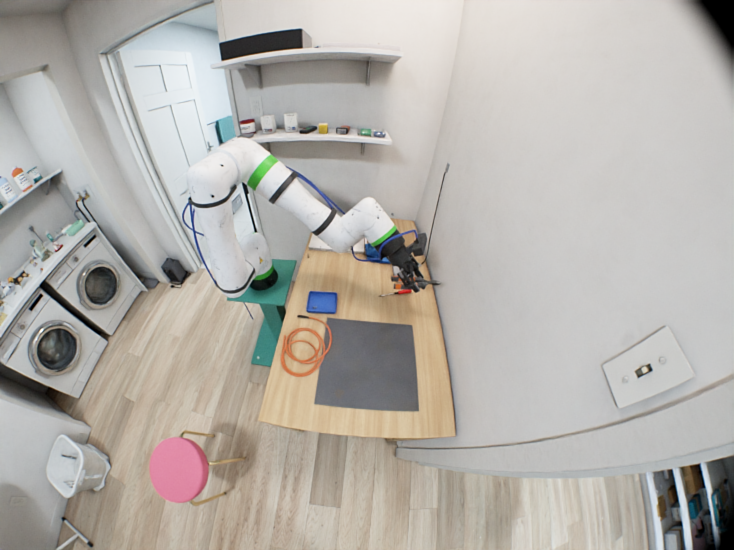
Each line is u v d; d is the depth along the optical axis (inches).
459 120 26.41
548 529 21.96
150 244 64.60
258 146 21.61
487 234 21.79
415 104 31.92
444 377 26.18
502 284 18.76
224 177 17.88
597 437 5.87
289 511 33.24
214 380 52.83
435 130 35.00
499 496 31.43
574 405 8.42
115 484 29.37
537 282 13.89
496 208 19.84
